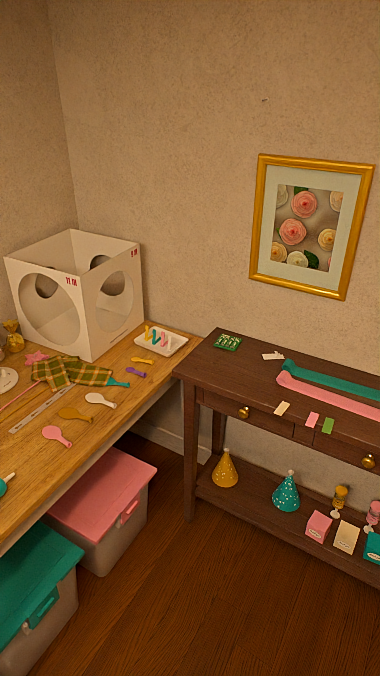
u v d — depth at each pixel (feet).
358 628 5.106
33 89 4.895
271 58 3.894
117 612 5.228
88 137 5.276
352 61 3.609
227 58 4.077
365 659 4.861
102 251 5.647
